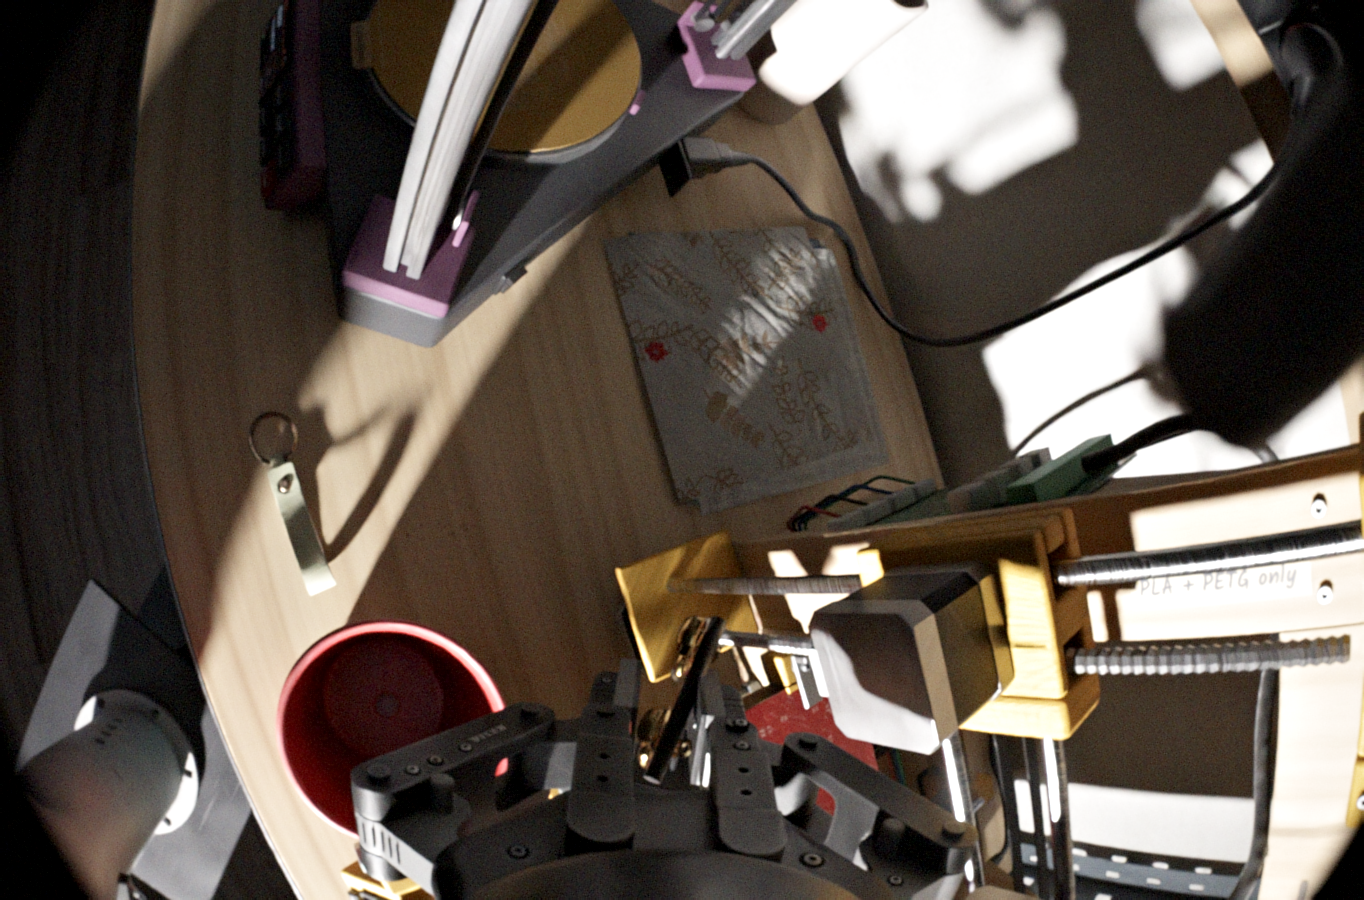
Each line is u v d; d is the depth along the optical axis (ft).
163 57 0.972
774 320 1.672
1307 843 0.418
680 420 1.489
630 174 1.344
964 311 1.787
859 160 1.948
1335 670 0.413
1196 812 1.330
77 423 2.432
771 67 1.623
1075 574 0.531
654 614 1.198
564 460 1.357
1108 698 1.595
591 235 1.473
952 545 0.619
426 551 1.186
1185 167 1.125
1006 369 1.717
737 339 1.604
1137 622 0.633
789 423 1.639
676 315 1.531
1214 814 1.275
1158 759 1.451
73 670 1.114
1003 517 0.638
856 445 1.739
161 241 0.974
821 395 1.707
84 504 2.406
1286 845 0.444
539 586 1.285
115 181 2.627
